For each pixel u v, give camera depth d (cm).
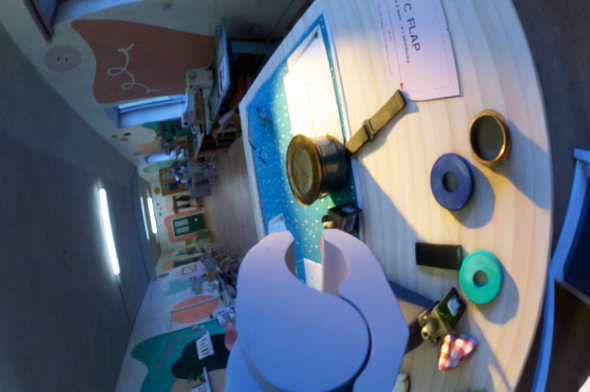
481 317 18.9
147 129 375.9
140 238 649.0
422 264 26.5
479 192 18.8
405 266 30.1
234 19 173.0
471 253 19.9
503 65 13.0
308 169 36.5
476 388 18.0
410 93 24.6
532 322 12.2
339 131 38.4
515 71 12.0
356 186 37.2
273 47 179.2
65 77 132.3
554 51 29.7
